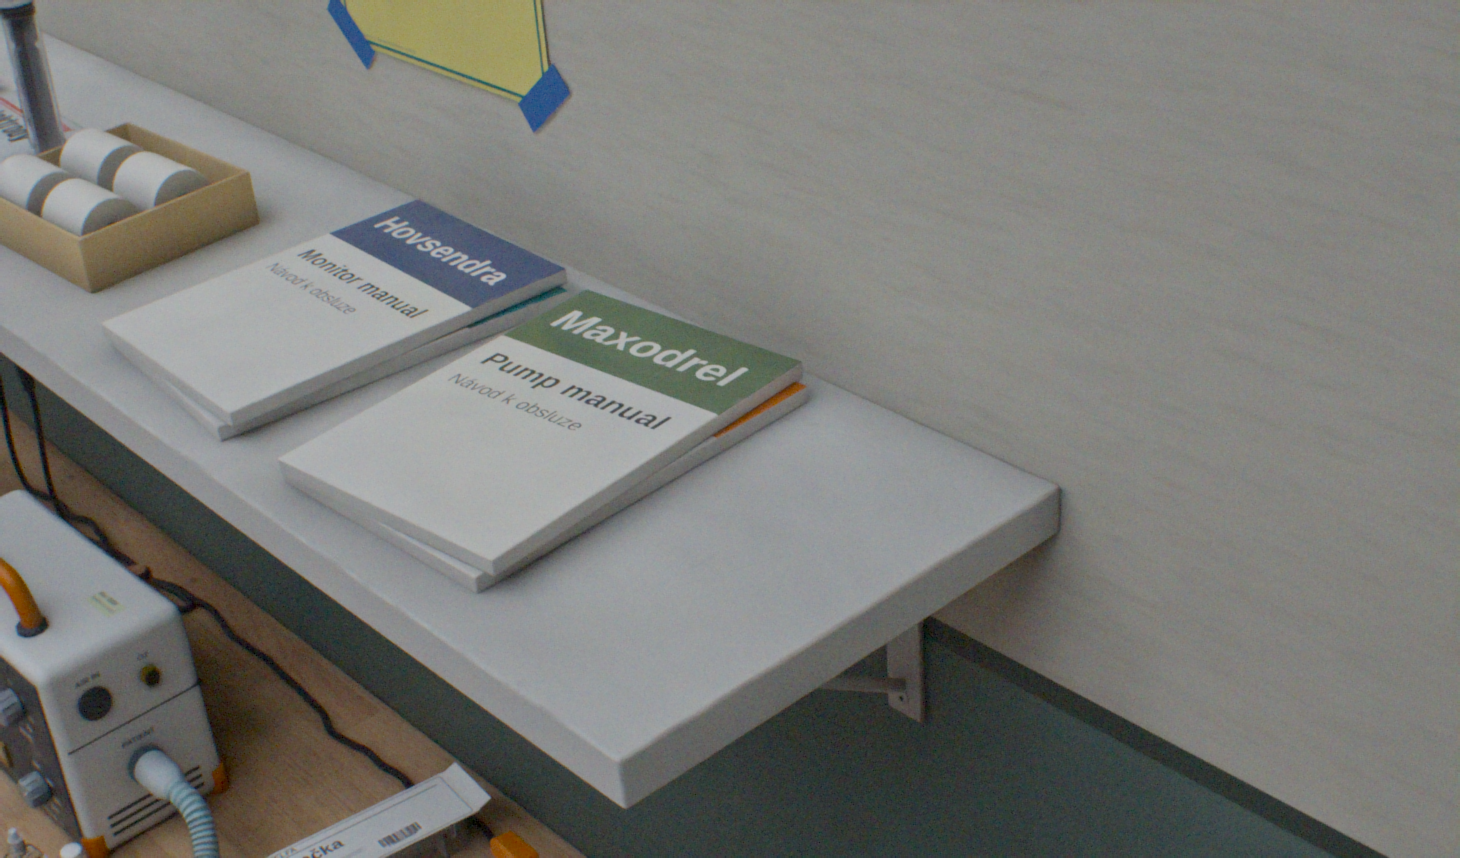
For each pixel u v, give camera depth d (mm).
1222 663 863
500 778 1476
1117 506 875
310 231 1200
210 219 1189
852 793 1124
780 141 952
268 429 990
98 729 1398
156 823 1465
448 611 843
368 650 1571
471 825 1449
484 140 1151
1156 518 860
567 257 1132
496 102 1126
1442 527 745
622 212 1074
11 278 1173
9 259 1198
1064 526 906
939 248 898
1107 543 889
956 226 884
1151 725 913
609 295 1095
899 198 905
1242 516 821
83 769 1399
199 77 1406
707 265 1035
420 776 1502
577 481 893
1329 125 715
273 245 1186
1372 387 745
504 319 1064
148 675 1406
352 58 1230
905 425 952
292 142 1334
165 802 1462
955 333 912
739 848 1246
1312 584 806
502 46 1097
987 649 983
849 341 971
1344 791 836
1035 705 971
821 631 813
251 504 931
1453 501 737
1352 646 802
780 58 929
